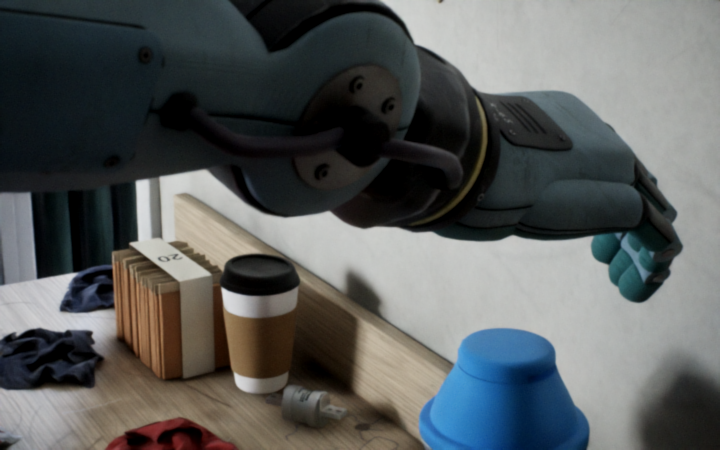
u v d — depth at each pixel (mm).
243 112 348
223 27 337
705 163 694
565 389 711
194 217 1319
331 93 361
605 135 518
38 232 2822
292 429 997
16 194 2352
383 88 374
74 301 1247
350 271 1073
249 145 339
